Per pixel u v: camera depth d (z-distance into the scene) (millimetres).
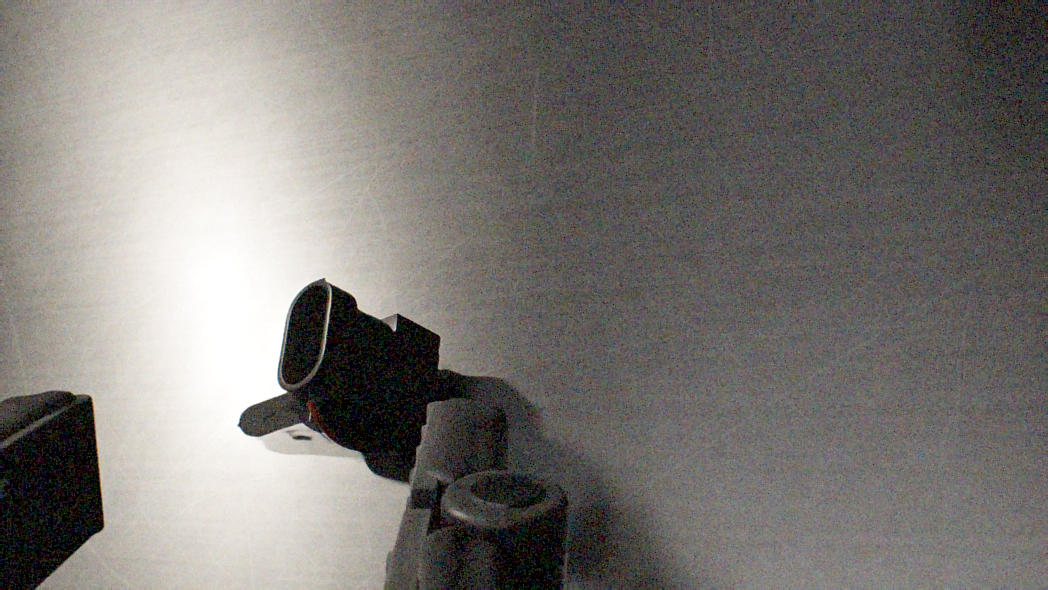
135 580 208
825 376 172
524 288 209
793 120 204
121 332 253
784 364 176
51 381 254
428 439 128
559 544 105
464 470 115
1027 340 161
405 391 182
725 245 194
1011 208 175
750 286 187
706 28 228
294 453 210
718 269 192
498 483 109
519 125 236
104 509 223
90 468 144
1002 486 151
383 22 280
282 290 238
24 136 327
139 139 298
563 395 191
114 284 265
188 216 268
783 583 156
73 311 266
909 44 203
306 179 256
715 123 212
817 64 210
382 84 265
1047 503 147
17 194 309
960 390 161
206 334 240
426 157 243
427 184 237
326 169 255
